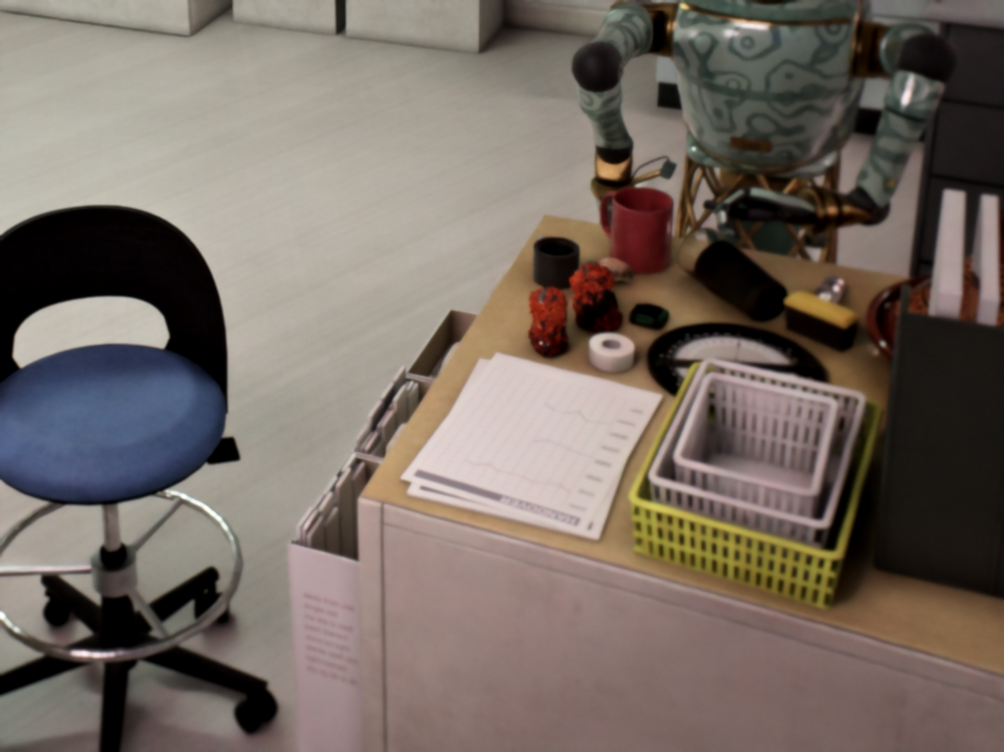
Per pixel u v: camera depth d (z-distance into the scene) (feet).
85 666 9.449
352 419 11.598
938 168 10.745
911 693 5.295
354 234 14.207
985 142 10.546
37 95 17.494
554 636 5.839
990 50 10.340
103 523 8.775
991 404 5.213
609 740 5.890
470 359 6.836
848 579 5.531
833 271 7.419
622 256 7.464
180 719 9.045
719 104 8.106
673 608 5.576
